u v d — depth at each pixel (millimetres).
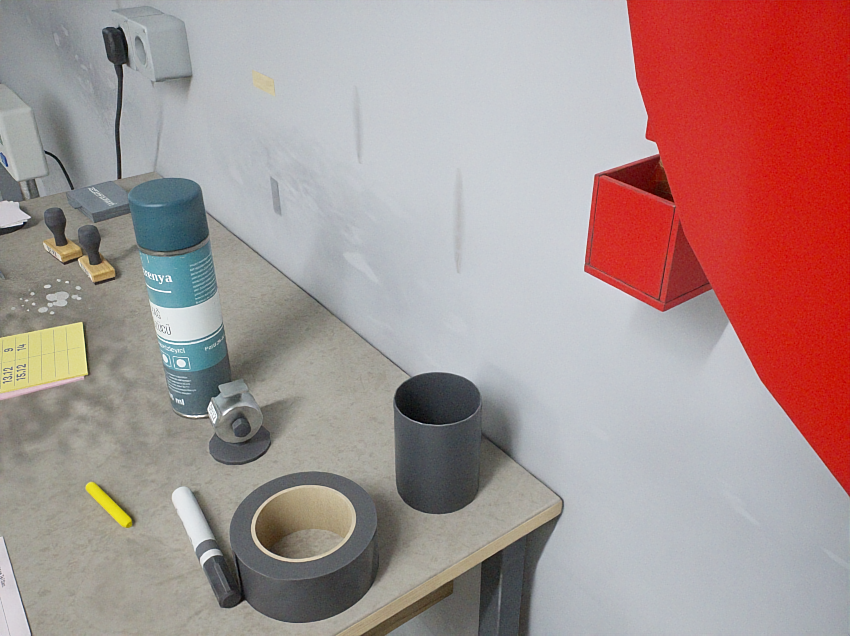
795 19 225
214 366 800
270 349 931
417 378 716
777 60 233
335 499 667
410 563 661
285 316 993
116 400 850
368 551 620
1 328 972
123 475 752
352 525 633
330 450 781
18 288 1055
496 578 768
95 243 1053
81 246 1159
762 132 244
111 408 838
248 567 598
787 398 267
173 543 681
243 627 610
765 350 268
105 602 630
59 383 872
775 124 239
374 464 763
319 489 669
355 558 605
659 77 267
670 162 275
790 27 227
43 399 852
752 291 264
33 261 1120
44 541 684
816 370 255
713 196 265
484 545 680
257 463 765
